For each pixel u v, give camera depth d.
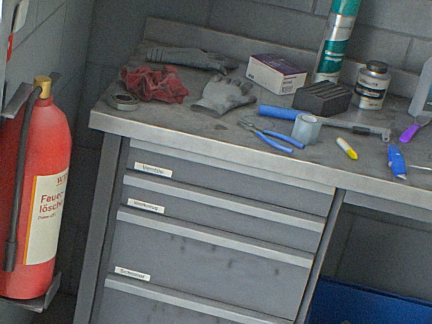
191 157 2.208
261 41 2.554
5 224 2.096
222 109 2.262
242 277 2.350
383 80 2.380
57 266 3.112
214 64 2.466
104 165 2.307
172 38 2.613
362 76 2.396
